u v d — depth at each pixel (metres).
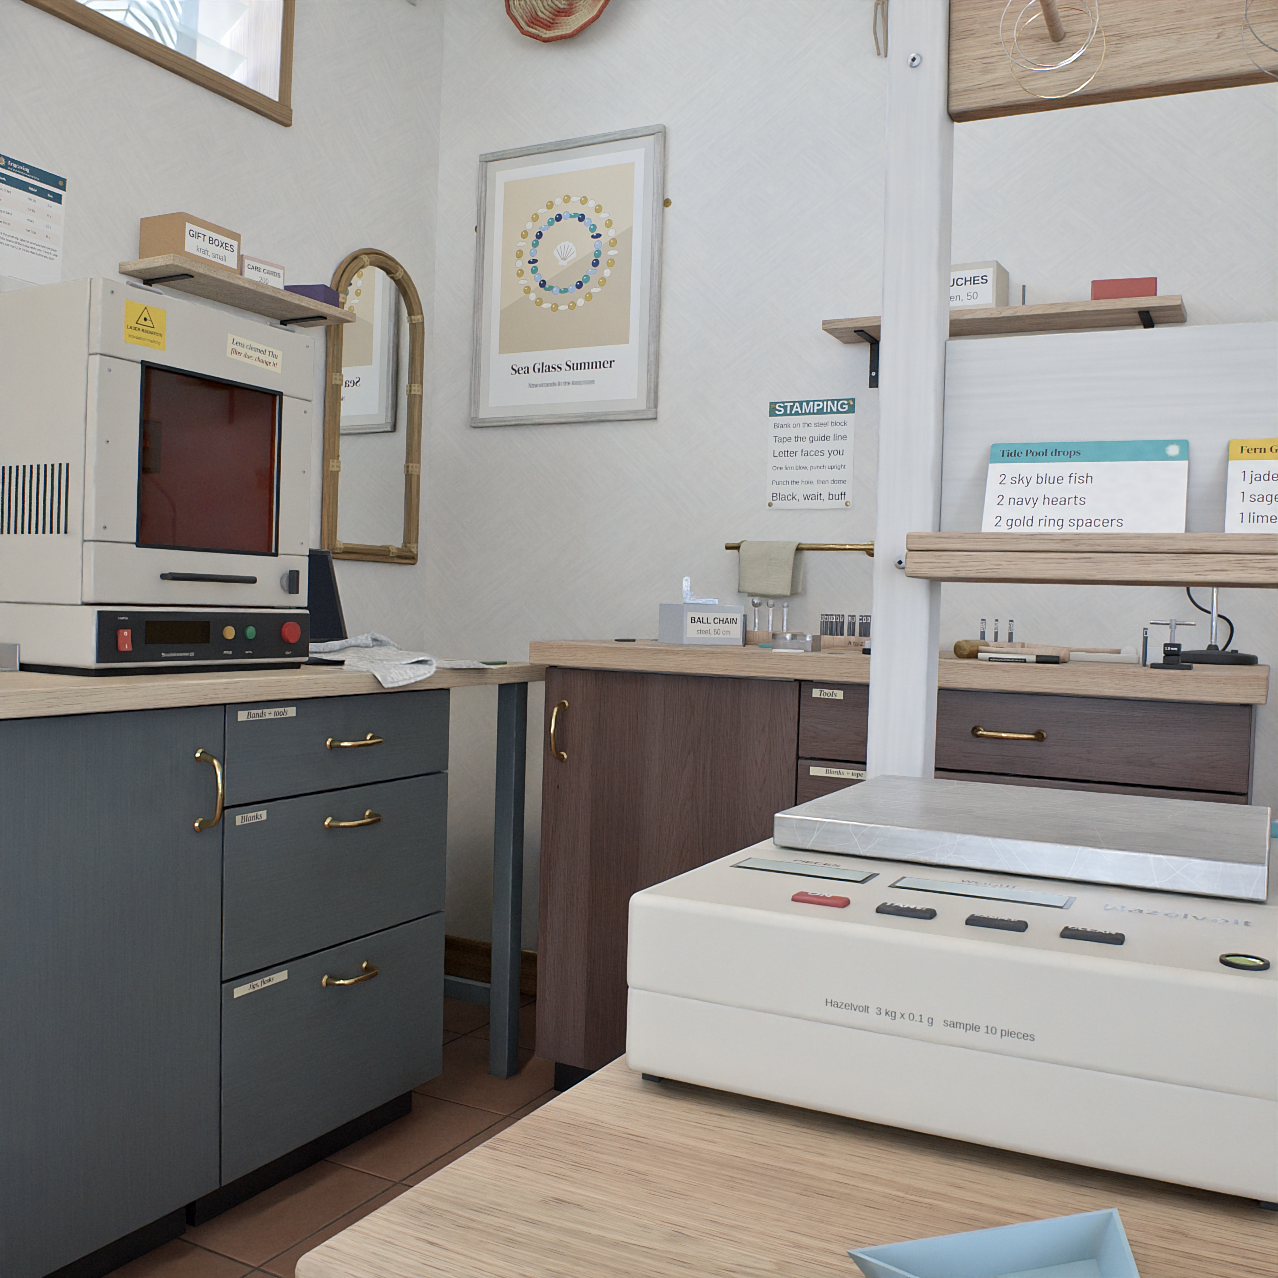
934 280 0.708
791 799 2.188
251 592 1.992
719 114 2.862
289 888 1.952
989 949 0.380
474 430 3.181
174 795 1.740
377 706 2.129
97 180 2.302
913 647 0.715
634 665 2.298
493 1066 2.552
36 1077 1.550
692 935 0.425
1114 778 1.940
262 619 2.004
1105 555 0.615
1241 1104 0.346
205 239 2.377
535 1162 0.377
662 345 2.934
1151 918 0.417
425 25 3.151
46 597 1.765
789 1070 0.410
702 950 0.423
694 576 2.901
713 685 2.255
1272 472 0.636
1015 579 0.642
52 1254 1.574
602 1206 0.350
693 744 2.274
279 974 1.938
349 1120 2.098
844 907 0.424
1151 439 0.671
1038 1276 0.313
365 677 2.057
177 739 1.741
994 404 0.710
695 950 0.425
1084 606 2.503
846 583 2.733
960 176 2.608
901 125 0.715
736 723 2.235
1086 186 2.491
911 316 0.714
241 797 1.854
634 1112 0.418
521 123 3.111
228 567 1.946
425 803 2.259
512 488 3.130
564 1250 0.325
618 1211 0.347
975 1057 0.381
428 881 2.275
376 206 3.017
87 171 2.281
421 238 3.179
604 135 2.977
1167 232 2.421
